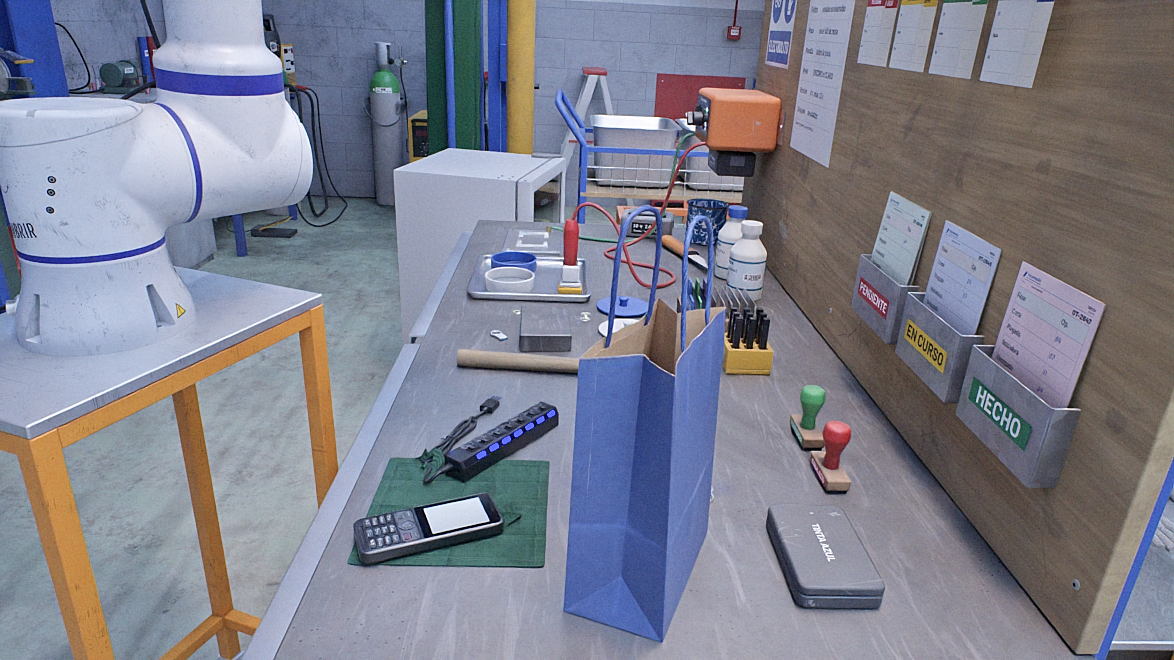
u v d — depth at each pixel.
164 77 0.958
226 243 4.437
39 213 0.858
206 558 1.423
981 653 0.556
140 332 0.931
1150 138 0.500
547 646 0.542
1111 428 0.527
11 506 2.073
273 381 2.838
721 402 0.910
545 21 5.280
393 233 4.812
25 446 0.764
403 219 2.431
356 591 0.584
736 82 5.469
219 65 0.950
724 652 0.545
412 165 2.460
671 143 3.082
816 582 0.587
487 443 0.751
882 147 0.926
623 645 0.547
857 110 1.010
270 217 5.029
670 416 0.485
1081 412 0.558
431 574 0.606
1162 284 0.486
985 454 0.682
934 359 0.735
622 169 3.113
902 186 0.867
